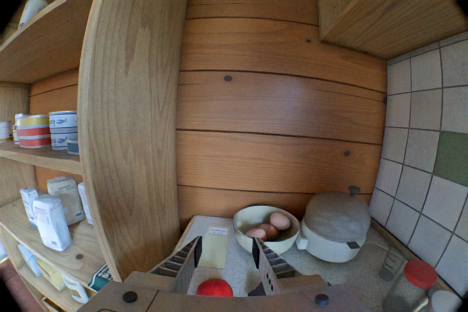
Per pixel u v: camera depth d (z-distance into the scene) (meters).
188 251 0.124
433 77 0.243
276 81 0.443
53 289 0.368
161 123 0.383
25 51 0.212
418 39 0.237
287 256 0.357
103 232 0.200
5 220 0.282
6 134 0.307
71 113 0.255
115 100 0.218
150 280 0.067
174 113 0.454
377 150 0.465
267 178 0.497
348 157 0.474
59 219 0.313
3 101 0.330
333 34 0.352
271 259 0.109
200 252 0.146
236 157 0.489
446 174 0.223
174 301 0.052
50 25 0.174
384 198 0.427
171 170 0.463
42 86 0.463
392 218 0.378
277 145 0.477
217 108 0.464
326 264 0.322
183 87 0.456
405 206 0.337
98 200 0.194
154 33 0.284
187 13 0.410
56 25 0.183
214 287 0.215
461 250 0.147
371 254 0.330
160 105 0.368
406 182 0.345
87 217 0.453
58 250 0.296
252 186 0.503
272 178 0.496
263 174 0.495
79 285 0.381
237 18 0.411
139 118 0.291
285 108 0.457
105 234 0.202
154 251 0.354
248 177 0.498
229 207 0.520
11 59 0.207
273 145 0.478
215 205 0.520
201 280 0.279
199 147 0.488
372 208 0.477
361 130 0.456
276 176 0.494
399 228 0.343
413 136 0.328
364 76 0.423
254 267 0.324
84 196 0.431
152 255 0.343
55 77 0.455
